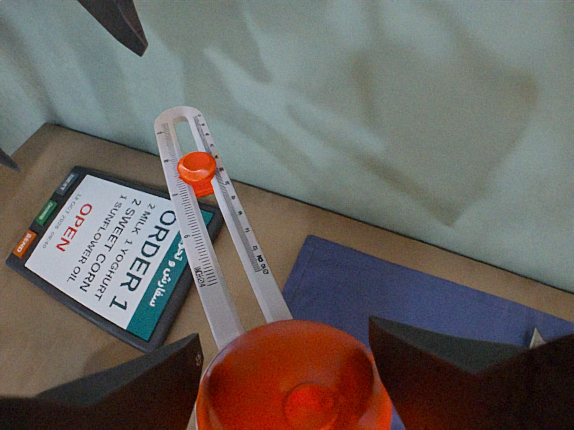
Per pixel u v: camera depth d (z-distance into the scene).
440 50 0.176
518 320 0.263
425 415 0.058
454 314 0.276
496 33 0.149
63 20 0.278
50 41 0.314
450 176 0.252
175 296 0.286
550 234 0.239
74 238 0.322
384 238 0.331
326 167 0.310
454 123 0.213
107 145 0.431
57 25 0.288
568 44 0.137
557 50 0.141
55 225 0.333
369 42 0.196
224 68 0.264
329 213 0.352
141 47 0.114
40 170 0.410
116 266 0.302
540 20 0.135
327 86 0.239
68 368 0.247
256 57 0.243
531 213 0.234
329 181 0.324
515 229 0.257
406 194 0.292
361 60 0.209
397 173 0.277
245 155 0.346
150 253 0.311
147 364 0.068
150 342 0.258
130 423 0.053
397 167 0.272
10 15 0.305
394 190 0.295
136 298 0.282
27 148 0.446
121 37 0.115
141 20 0.248
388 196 0.305
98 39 0.285
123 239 0.321
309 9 0.193
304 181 0.340
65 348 0.259
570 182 0.193
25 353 0.253
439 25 0.163
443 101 0.204
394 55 0.195
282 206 0.358
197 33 0.243
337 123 0.264
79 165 0.410
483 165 0.227
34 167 0.415
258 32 0.223
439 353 0.056
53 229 0.330
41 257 0.307
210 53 0.256
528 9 0.133
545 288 0.281
